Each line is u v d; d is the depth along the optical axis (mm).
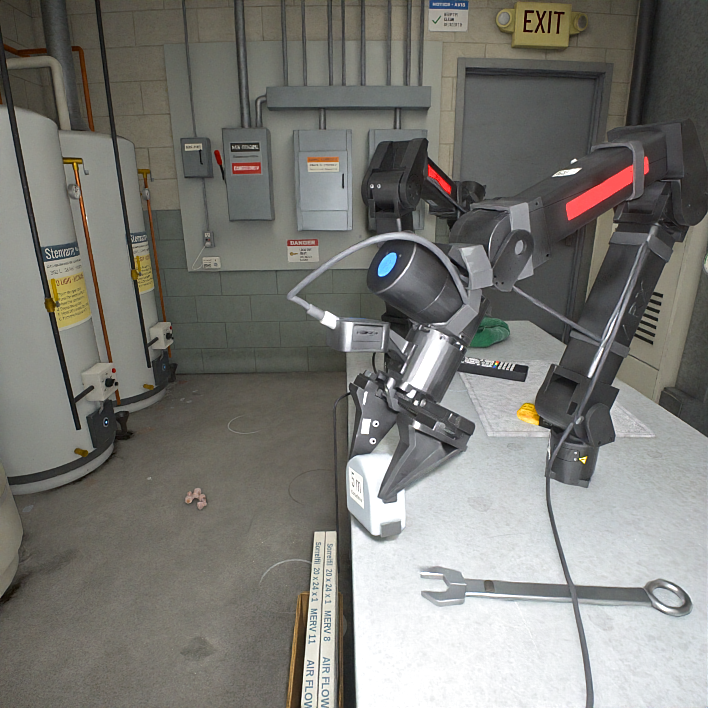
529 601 390
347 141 2761
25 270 1713
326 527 1751
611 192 428
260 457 2243
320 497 1933
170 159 2867
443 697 312
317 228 2931
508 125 2925
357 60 2693
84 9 2561
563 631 360
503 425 700
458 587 399
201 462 2199
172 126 2785
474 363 908
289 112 2780
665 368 1570
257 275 3135
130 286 2559
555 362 973
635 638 350
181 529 1737
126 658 1217
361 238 3053
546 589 395
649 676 319
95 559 1577
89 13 2570
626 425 693
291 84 2727
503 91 2855
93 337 2117
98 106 2745
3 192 1601
